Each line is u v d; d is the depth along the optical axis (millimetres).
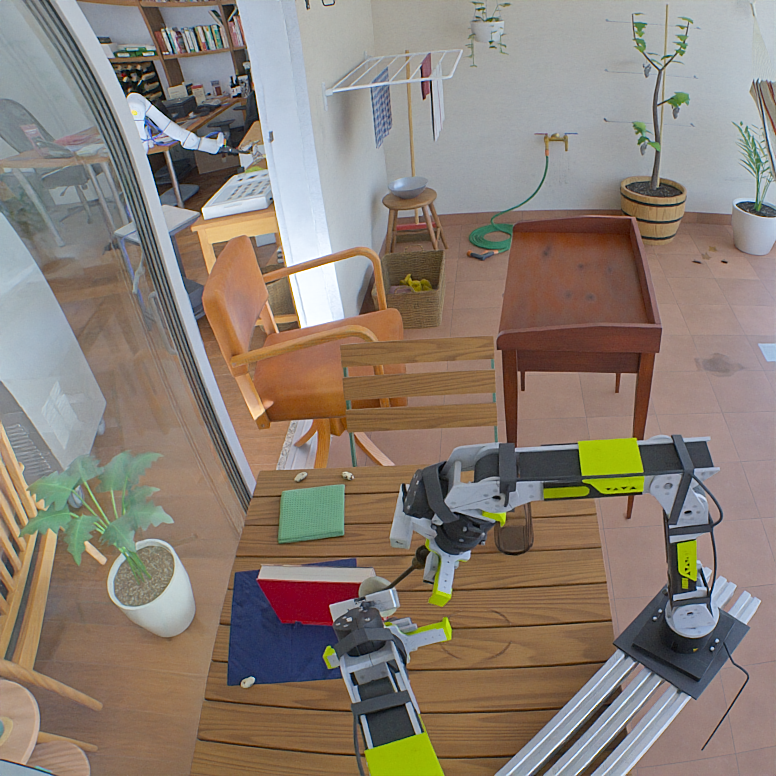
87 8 4854
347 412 1712
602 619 1209
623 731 1041
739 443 2626
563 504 1417
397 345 1671
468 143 3723
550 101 3550
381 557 1311
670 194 3758
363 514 1394
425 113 3548
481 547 1333
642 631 1119
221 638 1149
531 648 1164
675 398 2831
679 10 3103
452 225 4132
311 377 2083
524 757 969
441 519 808
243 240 2006
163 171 5338
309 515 1375
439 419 1731
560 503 1419
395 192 3326
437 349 1680
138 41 5025
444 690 1099
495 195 4001
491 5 3061
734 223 3813
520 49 3284
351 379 1688
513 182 3942
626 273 2109
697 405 2798
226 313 1754
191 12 4899
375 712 665
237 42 4924
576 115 3626
